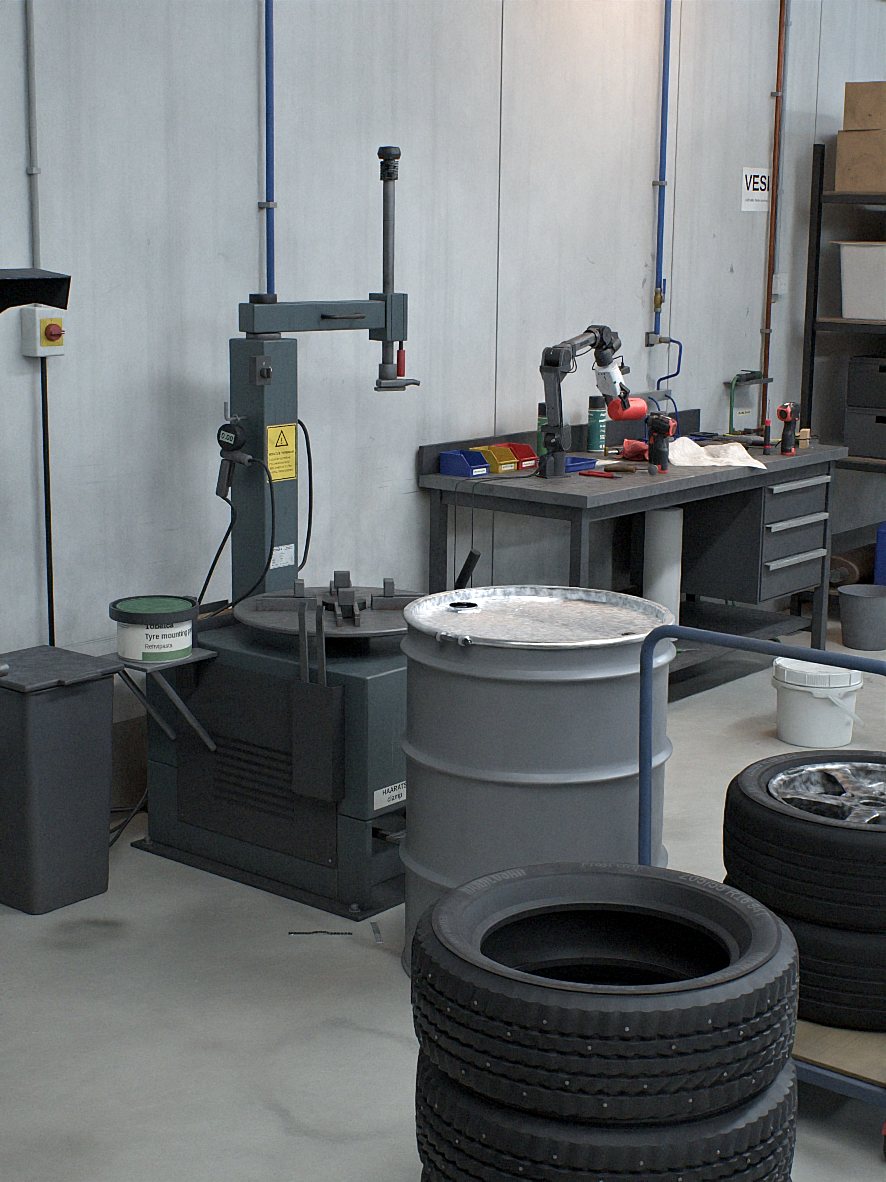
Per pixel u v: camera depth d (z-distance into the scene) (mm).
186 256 5320
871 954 3599
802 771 4013
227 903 4770
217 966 4368
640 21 6938
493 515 6646
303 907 4749
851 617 7677
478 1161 2821
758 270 7874
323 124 5685
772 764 4003
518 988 2743
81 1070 3825
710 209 7506
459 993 2798
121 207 5107
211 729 4968
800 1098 3741
